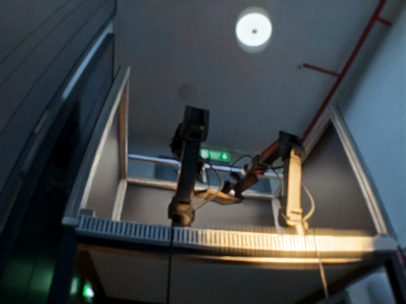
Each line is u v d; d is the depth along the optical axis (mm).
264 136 2671
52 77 854
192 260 744
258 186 2516
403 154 1534
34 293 864
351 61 1937
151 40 1932
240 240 740
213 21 1831
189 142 892
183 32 1892
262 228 1843
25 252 789
